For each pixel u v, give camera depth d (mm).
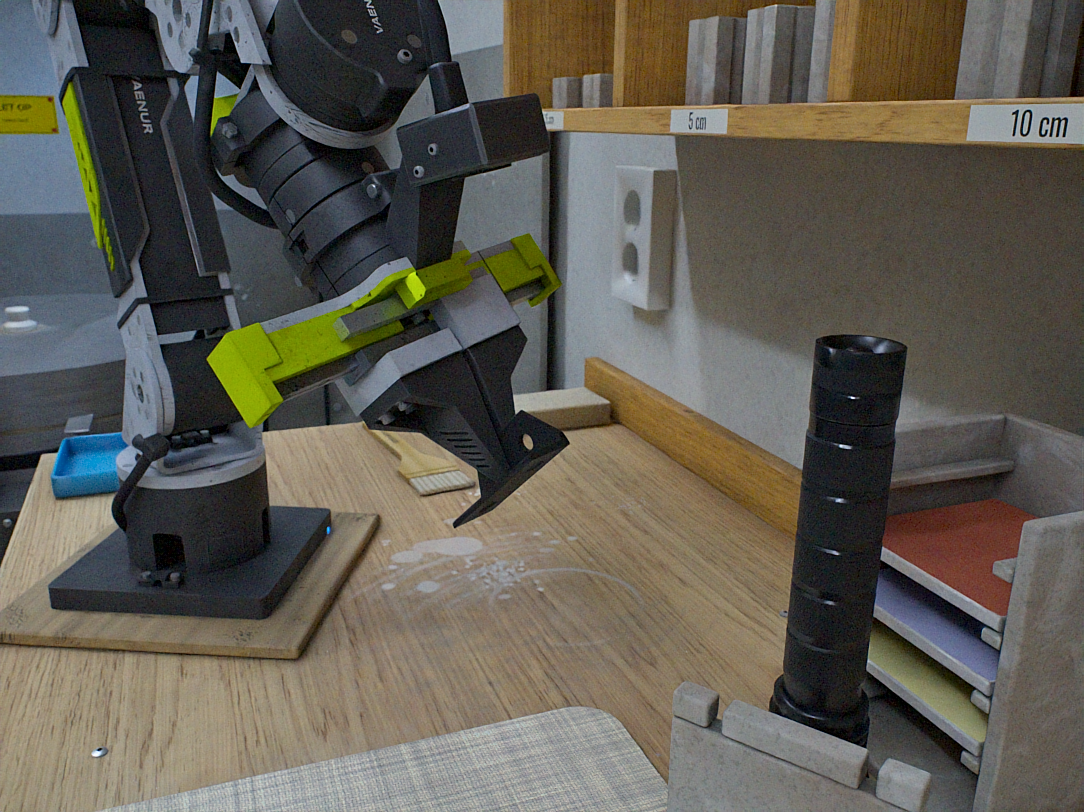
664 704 518
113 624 575
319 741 484
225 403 587
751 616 611
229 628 572
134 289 567
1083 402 494
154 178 589
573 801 440
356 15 354
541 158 1095
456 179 358
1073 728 396
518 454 410
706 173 820
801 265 707
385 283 385
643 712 511
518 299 465
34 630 567
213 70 391
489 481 427
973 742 399
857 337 363
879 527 359
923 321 596
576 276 1113
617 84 598
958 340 570
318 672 545
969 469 479
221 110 423
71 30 575
